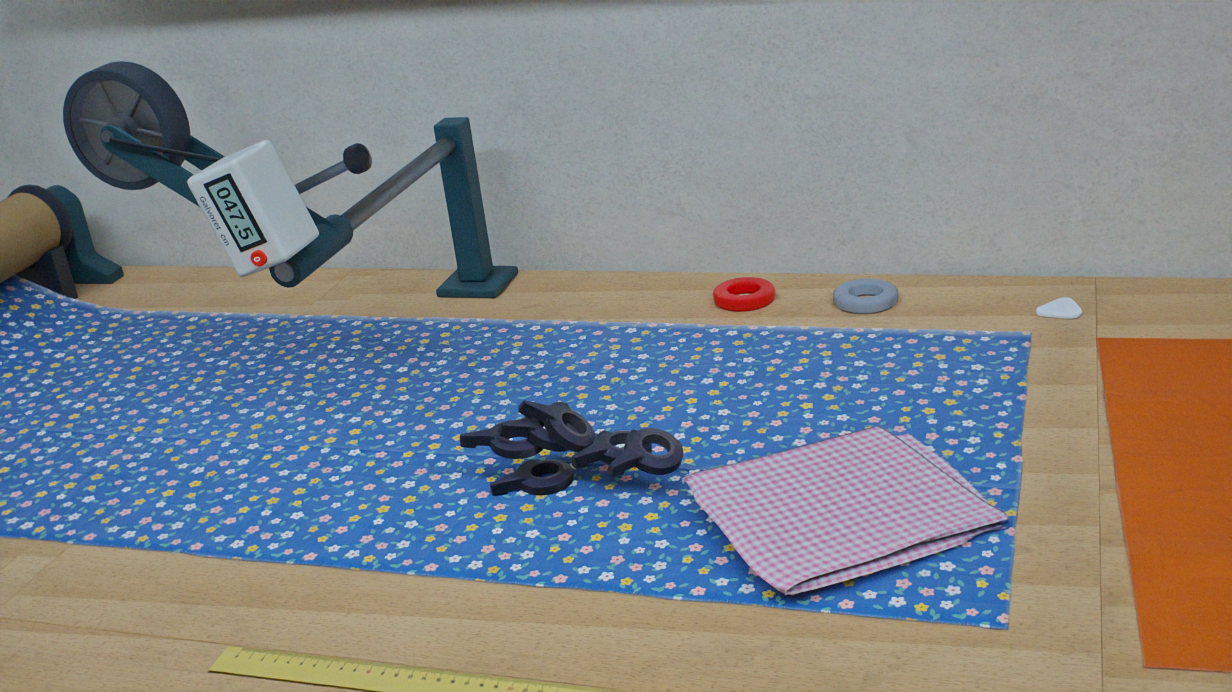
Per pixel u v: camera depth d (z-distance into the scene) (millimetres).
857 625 879
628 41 1375
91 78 1136
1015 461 1033
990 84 1285
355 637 930
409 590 974
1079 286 1306
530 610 935
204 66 1539
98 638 967
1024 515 969
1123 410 1081
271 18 1487
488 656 894
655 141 1412
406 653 908
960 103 1301
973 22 1265
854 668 841
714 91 1370
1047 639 845
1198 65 1222
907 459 1028
